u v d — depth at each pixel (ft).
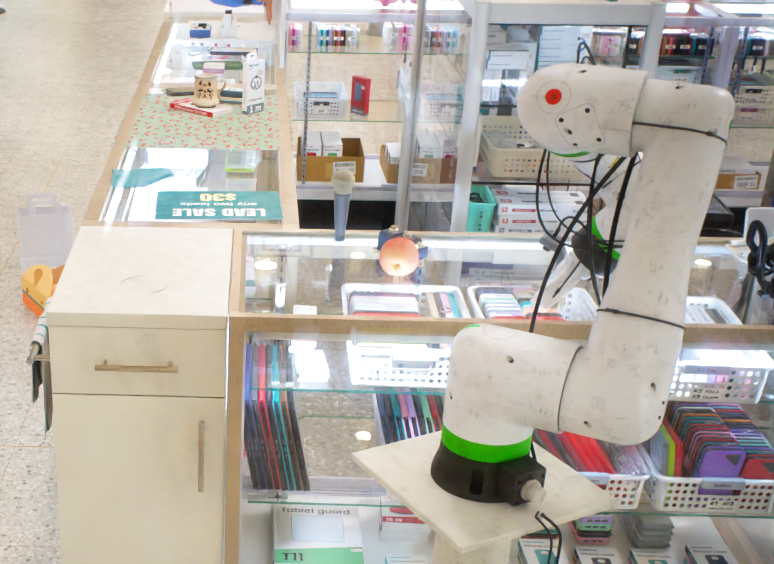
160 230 8.776
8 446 12.061
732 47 16.232
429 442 6.401
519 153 10.646
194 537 8.142
